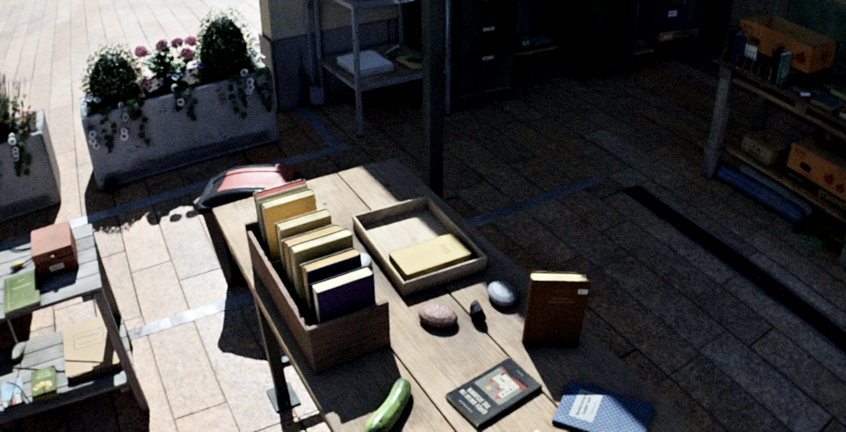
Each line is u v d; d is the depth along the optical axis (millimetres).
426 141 2829
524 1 4979
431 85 2659
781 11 5751
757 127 3648
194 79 3730
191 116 3613
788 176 3102
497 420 1269
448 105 4258
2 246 3082
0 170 3143
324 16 4251
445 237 1750
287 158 3833
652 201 3392
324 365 1383
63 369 2128
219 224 1895
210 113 3700
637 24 4805
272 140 4002
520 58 5247
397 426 1262
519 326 1505
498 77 4346
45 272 1895
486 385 1336
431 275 1606
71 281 1902
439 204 1960
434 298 1598
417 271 1629
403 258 1674
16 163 3152
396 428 1257
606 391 1305
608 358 1403
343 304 1354
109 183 3548
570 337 1421
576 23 4658
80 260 1995
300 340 1412
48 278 1909
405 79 3997
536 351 1433
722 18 6326
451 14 4013
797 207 3130
